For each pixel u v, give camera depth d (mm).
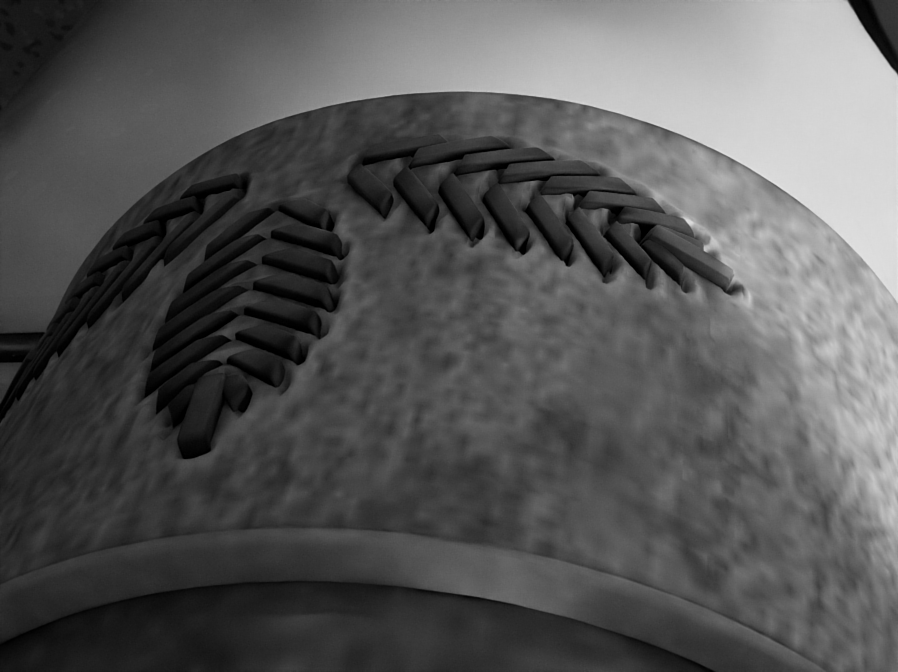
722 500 105
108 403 115
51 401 123
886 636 106
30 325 211
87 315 133
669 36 248
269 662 95
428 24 245
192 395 109
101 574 100
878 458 121
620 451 105
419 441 103
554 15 247
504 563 96
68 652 100
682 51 247
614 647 97
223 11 260
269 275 121
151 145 233
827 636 101
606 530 99
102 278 139
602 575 96
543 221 123
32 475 113
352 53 241
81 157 237
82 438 113
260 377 110
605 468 104
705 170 136
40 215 228
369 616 96
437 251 120
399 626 96
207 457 104
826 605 103
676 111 238
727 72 247
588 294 118
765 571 102
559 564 96
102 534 102
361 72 237
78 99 257
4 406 136
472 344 111
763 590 101
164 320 123
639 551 99
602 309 117
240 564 98
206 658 96
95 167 233
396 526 97
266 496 100
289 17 251
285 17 251
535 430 105
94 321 131
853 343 131
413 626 96
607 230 124
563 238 122
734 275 127
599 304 117
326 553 97
